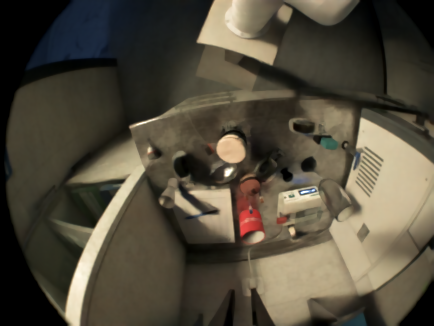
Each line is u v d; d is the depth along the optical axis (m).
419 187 0.164
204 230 0.571
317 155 0.454
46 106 0.319
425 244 0.102
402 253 0.178
